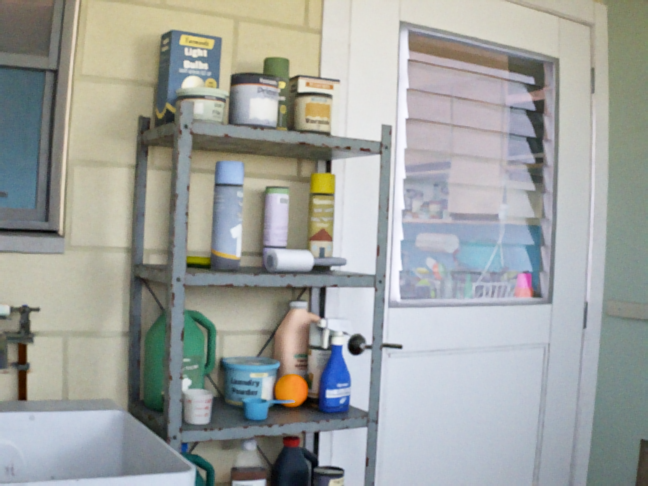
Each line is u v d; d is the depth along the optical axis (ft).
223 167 5.736
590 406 8.724
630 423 8.277
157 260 6.259
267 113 5.672
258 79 5.634
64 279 5.891
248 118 5.628
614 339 8.580
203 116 5.435
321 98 5.905
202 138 5.552
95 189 5.999
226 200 5.725
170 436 5.250
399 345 7.191
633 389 8.283
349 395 6.180
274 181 6.751
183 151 5.269
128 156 6.124
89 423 5.375
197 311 6.081
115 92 6.060
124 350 6.132
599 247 8.715
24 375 5.635
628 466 8.240
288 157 6.816
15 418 5.116
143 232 6.155
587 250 8.689
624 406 8.375
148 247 6.219
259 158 6.681
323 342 6.076
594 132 8.665
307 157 6.689
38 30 15.396
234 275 5.477
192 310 6.066
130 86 6.119
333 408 6.068
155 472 4.782
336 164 6.997
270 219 6.379
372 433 6.052
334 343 6.132
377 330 6.052
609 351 8.633
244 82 5.639
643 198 8.309
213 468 6.079
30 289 5.759
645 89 8.302
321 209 6.484
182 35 5.846
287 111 6.311
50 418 5.239
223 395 6.552
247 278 5.525
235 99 5.674
